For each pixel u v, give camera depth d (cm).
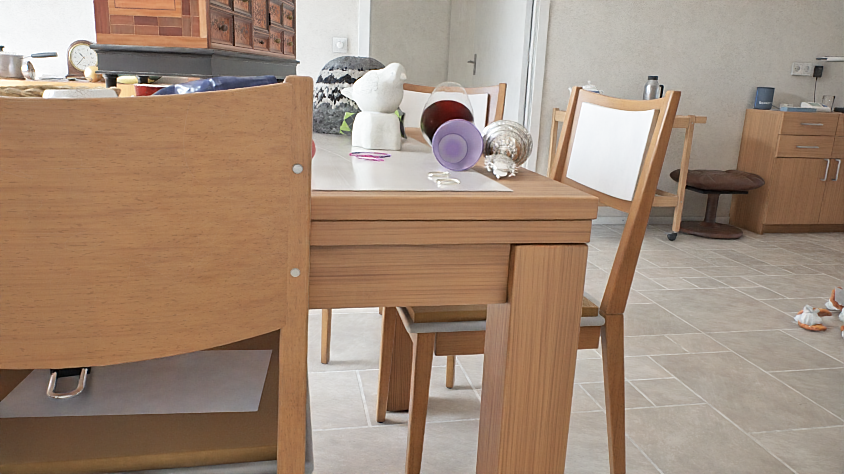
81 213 50.8
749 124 418.3
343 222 67.0
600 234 391.3
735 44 408.3
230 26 202.1
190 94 50.3
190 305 56.6
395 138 107.9
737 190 387.2
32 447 71.4
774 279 311.9
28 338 53.8
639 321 248.0
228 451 72.6
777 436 168.9
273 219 57.0
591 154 148.0
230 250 56.2
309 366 198.0
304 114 54.6
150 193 51.8
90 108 48.2
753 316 258.9
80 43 321.3
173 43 183.6
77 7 330.3
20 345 53.9
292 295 60.6
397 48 612.9
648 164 119.5
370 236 68.0
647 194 120.3
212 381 88.2
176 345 57.5
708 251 360.9
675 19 396.2
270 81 129.4
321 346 198.4
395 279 71.3
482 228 70.3
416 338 119.1
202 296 56.7
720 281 305.0
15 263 51.3
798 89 425.2
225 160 53.2
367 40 361.7
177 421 77.9
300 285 60.4
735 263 338.0
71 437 73.6
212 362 94.0
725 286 297.3
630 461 154.8
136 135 49.9
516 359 75.2
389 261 70.7
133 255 53.2
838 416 180.9
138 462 70.6
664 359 214.1
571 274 73.9
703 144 421.3
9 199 49.3
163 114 50.0
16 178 48.8
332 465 148.2
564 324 75.3
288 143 55.2
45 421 76.7
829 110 412.1
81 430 75.1
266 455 73.7
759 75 417.0
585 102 151.7
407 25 609.5
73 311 53.7
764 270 326.9
